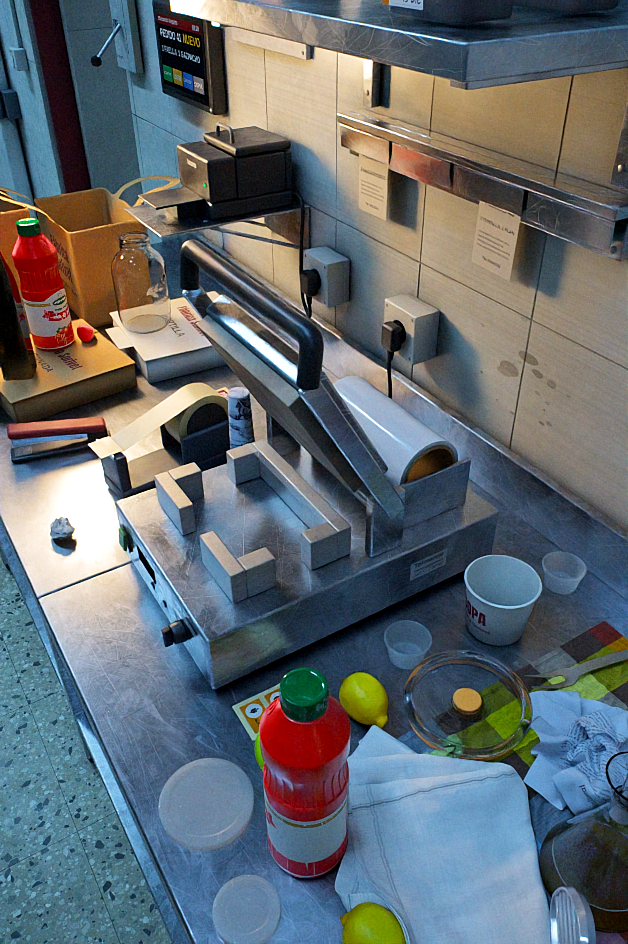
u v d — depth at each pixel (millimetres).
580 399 1048
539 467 1162
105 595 1074
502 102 1000
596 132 895
